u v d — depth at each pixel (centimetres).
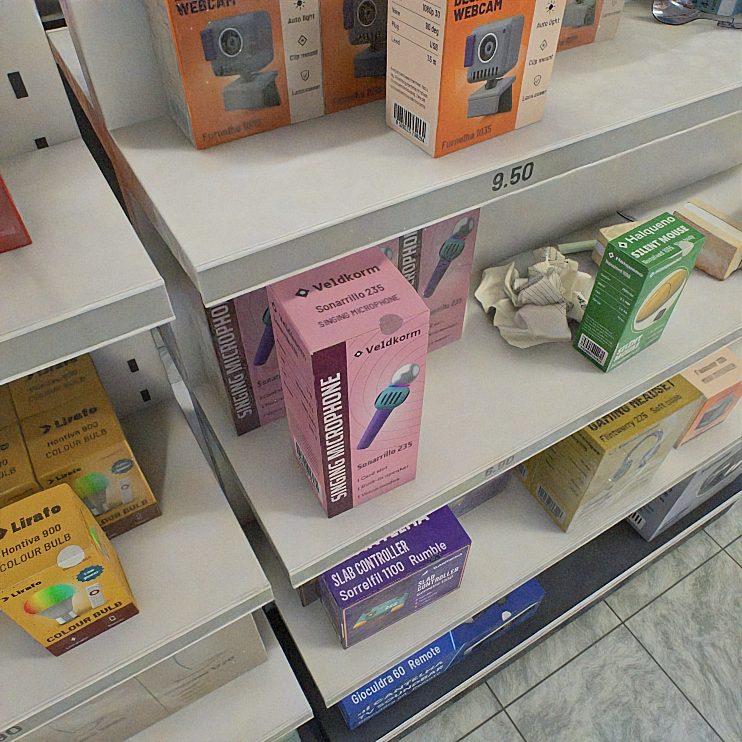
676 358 76.4
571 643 134.8
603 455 81.7
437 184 44.1
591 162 51.6
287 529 61.4
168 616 55.7
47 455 51.9
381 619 84.8
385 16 48.1
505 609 114.9
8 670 52.6
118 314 37.4
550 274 80.8
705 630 136.3
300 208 42.3
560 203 87.5
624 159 88.6
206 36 42.3
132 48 46.7
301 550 60.0
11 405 55.4
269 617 125.0
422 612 89.8
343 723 112.1
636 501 101.5
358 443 55.2
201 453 67.4
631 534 136.7
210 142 47.4
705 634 135.7
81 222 41.3
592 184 88.5
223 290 40.4
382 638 87.3
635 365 75.8
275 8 43.4
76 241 40.0
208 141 47.3
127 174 49.2
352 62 49.2
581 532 98.0
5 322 35.0
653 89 54.5
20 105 45.2
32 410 55.0
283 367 55.4
